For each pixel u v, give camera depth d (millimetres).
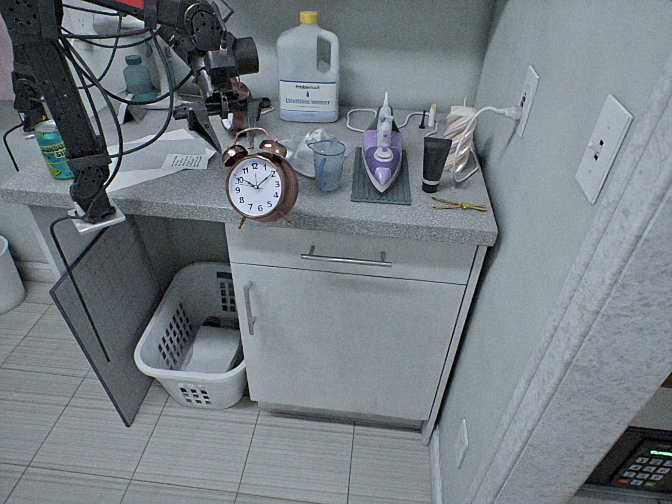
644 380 597
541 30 835
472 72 1335
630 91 517
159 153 1136
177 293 1737
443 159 986
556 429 684
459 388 1222
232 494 1395
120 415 1507
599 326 547
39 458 1462
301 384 1392
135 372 1572
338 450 1513
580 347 577
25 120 1160
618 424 661
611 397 625
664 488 1079
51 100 749
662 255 476
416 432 1571
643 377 593
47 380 1685
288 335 1258
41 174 1046
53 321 1906
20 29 666
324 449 1514
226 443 1520
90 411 1594
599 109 586
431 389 1338
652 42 483
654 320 532
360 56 1341
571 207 642
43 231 1128
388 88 1389
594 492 1098
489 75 1212
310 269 1100
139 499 1376
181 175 1062
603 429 672
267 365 1351
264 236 1052
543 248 730
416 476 1454
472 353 1119
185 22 756
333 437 1547
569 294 591
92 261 1316
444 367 1271
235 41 810
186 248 1878
